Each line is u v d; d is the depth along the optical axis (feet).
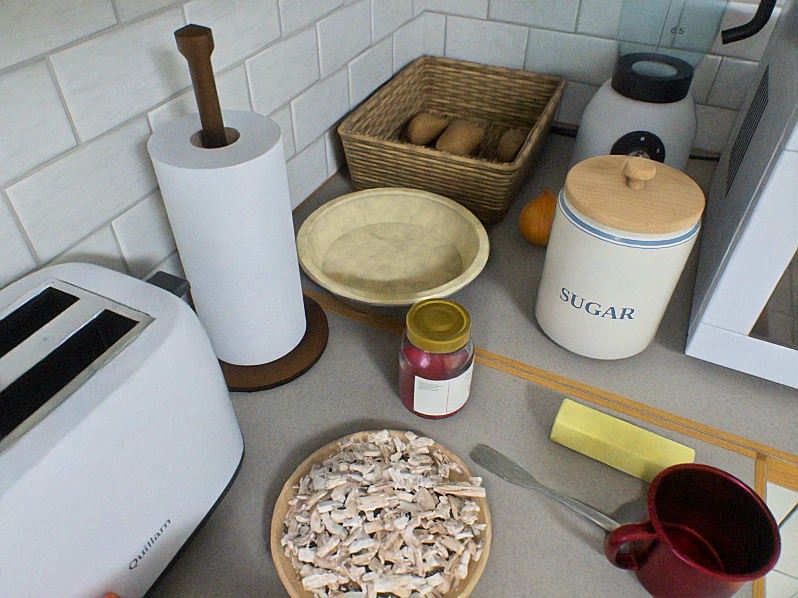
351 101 3.002
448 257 2.517
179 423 1.377
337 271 2.438
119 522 1.277
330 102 2.816
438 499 1.633
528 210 2.540
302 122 2.646
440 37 3.557
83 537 1.190
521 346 2.155
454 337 1.698
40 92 1.507
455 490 1.598
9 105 1.445
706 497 1.538
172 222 1.700
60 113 1.573
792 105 1.607
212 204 1.583
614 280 1.846
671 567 1.380
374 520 1.503
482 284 2.415
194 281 1.817
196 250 1.704
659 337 2.197
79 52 1.572
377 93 3.010
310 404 1.947
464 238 2.530
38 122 1.525
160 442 1.330
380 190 2.672
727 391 2.006
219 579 1.522
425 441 1.742
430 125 3.124
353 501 1.537
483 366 2.080
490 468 1.768
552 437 1.833
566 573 1.542
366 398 1.968
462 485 1.629
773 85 2.016
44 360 1.260
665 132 2.607
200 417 1.453
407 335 1.758
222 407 1.558
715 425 1.900
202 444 1.490
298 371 2.019
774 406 1.960
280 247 1.789
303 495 1.587
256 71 2.254
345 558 1.458
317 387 2.001
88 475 1.159
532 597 1.496
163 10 1.786
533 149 2.840
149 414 1.274
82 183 1.699
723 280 1.836
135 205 1.912
